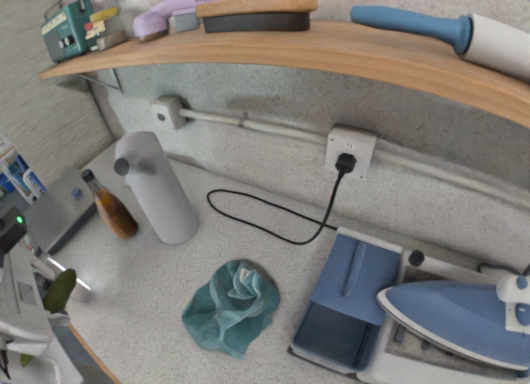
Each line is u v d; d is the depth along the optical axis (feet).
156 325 1.413
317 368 1.164
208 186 2.375
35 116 2.120
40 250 1.808
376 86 1.172
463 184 1.151
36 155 2.268
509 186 1.027
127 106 2.542
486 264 1.376
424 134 1.192
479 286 0.738
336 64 0.582
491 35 0.411
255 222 2.011
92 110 2.855
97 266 1.765
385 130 1.314
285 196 2.202
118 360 1.209
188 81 1.834
